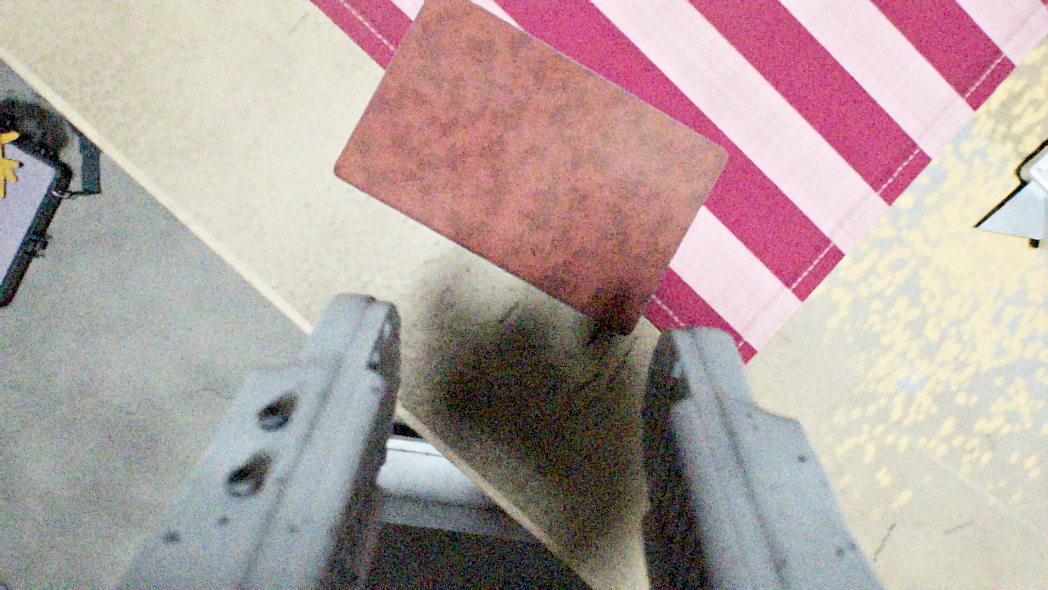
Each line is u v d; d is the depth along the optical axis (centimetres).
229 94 21.9
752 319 23.1
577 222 21.2
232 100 21.9
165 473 110.7
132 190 107.9
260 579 6.1
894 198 23.2
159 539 6.3
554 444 23.3
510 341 23.0
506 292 22.9
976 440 24.3
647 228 21.4
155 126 21.8
